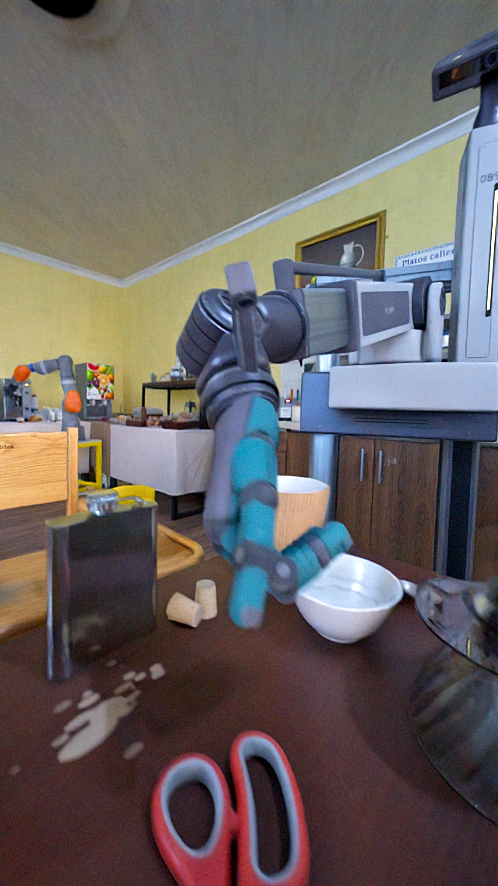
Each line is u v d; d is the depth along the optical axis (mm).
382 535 1750
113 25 1570
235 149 2298
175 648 292
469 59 701
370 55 1687
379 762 203
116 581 285
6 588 417
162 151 2333
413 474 1643
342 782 192
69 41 1660
